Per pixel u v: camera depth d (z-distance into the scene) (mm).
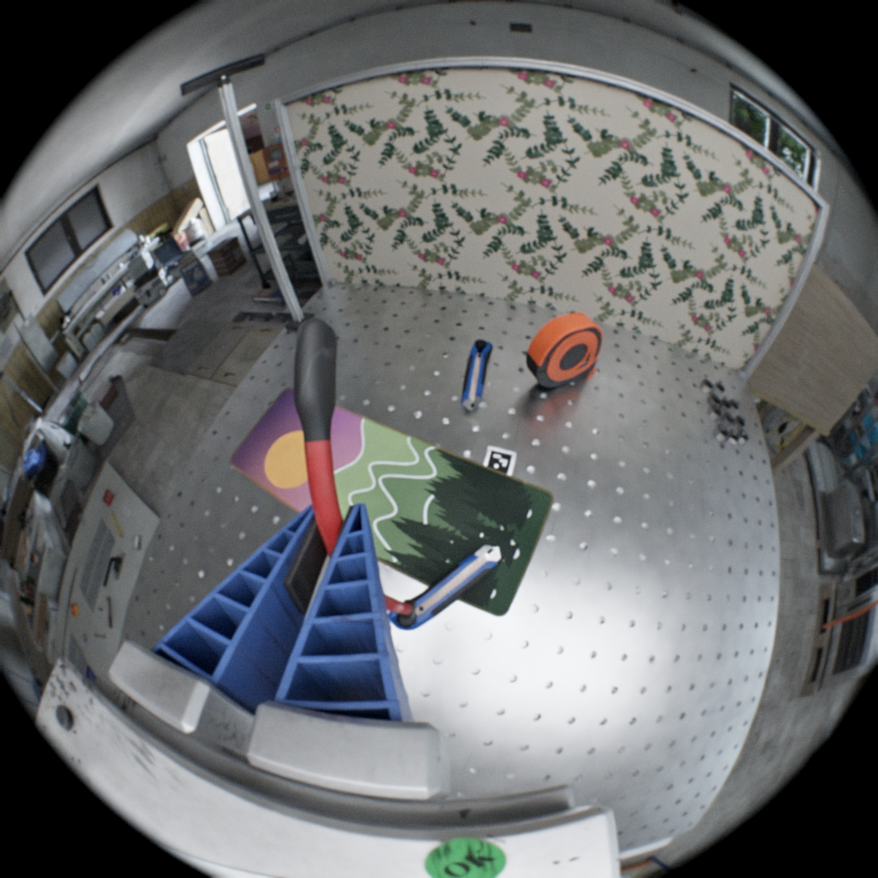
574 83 259
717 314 517
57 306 2298
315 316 767
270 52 1386
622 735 251
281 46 1332
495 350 649
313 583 76
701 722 217
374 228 673
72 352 2908
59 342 2628
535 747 268
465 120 397
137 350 2468
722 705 220
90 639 755
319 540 85
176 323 2585
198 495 506
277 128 2727
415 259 724
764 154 144
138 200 3126
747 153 180
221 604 53
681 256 464
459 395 589
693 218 381
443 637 374
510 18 955
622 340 656
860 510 589
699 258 443
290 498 496
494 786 235
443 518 466
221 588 55
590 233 524
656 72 934
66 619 757
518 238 597
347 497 493
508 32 1172
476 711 311
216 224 4560
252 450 552
